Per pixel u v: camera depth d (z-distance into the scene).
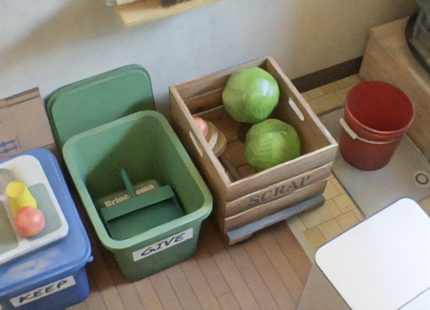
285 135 1.951
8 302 1.673
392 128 2.296
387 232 1.372
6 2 1.545
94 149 1.971
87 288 1.882
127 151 2.056
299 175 1.857
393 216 1.399
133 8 1.570
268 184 1.808
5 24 1.597
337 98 2.499
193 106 2.068
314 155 1.801
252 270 2.006
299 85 2.467
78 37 1.759
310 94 2.508
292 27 2.176
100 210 1.976
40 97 1.825
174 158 1.942
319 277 1.358
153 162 2.145
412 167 2.280
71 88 1.874
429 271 1.310
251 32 2.096
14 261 1.610
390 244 1.352
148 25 1.853
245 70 1.958
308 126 1.927
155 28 1.877
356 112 2.310
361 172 2.259
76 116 1.935
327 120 2.414
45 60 1.764
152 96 2.044
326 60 2.427
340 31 2.324
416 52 2.265
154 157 2.123
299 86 2.473
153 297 1.935
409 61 2.240
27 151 1.854
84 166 2.000
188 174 1.860
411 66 2.233
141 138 2.044
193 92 2.013
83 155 1.965
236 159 2.102
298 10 2.120
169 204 2.059
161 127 1.964
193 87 1.993
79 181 1.808
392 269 1.313
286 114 2.056
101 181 2.099
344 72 2.548
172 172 2.015
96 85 1.897
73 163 1.848
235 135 2.168
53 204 1.674
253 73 1.945
